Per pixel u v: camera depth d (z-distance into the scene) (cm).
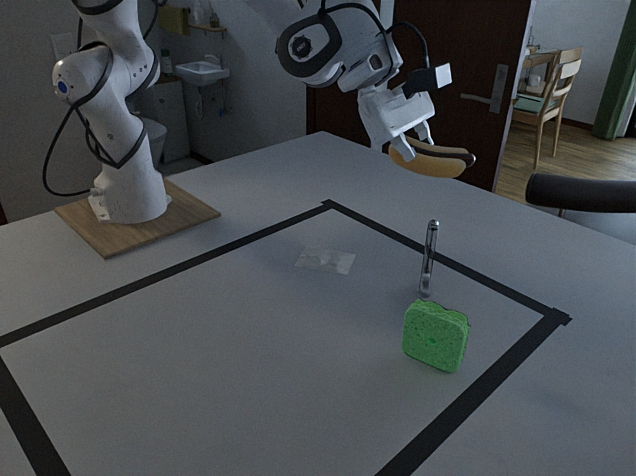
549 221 128.2
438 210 132.1
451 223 126.2
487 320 94.3
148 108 367.3
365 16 80.0
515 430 73.2
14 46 162.0
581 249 116.8
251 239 117.4
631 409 77.0
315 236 119.3
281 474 66.4
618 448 71.0
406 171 153.7
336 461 68.3
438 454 69.5
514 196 348.0
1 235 116.6
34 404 75.4
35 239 115.4
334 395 78.1
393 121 79.7
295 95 282.0
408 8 203.3
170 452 68.9
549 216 130.5
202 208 127.7
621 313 96.9
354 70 77.8
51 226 120.6
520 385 80.6
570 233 123.1
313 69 82.6
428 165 84.1
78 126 185.4
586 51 452.7
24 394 76.9
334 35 80.2
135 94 111.4
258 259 110.3
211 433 71.7
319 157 161.9
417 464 68.1
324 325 92.1
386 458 68.8
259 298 98.5
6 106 166.9
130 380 79.8
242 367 82.7
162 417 73.8
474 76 193.0
